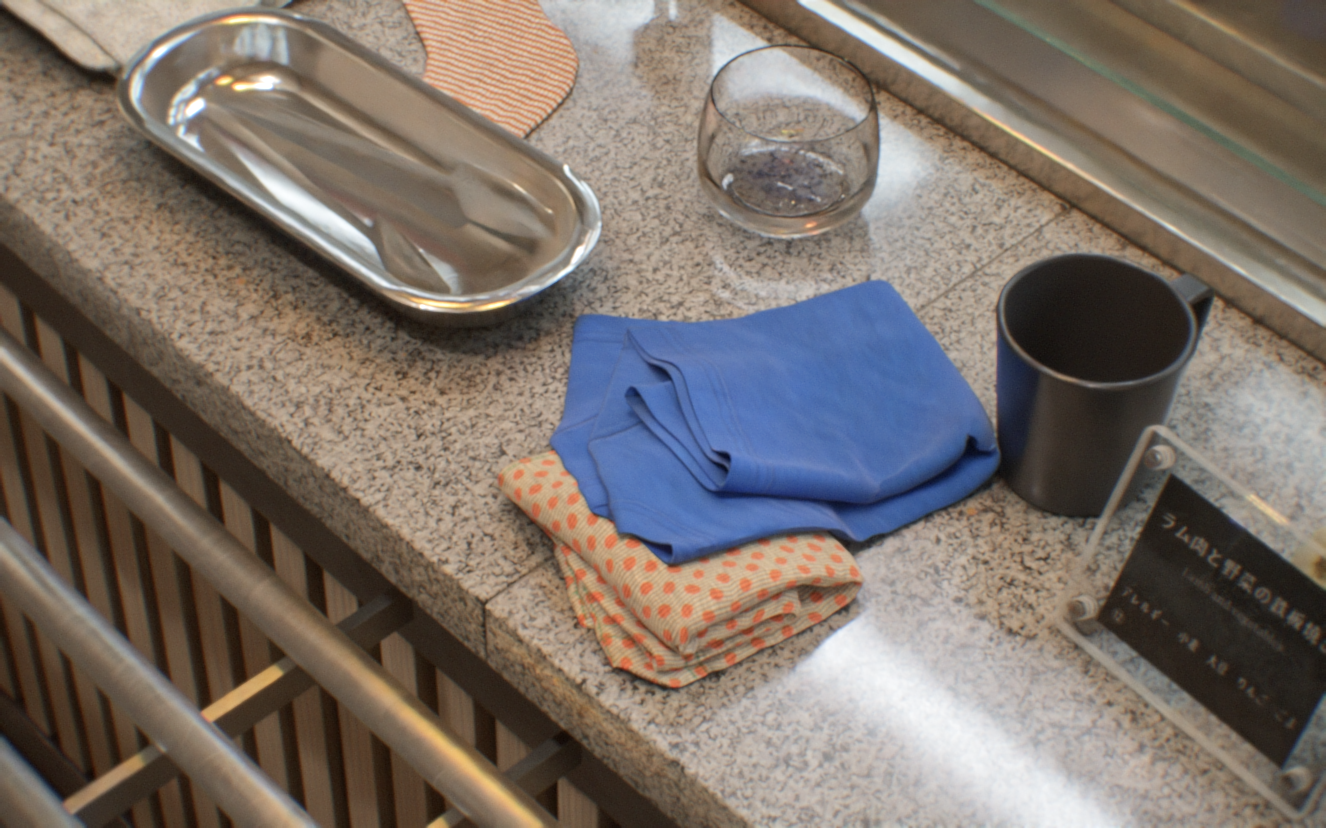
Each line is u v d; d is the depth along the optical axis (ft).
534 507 3.793
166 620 5.156
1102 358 3.972
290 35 4.574
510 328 4.173
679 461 3.809
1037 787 3.528
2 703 6.277
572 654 3.684
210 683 5.139
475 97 4.587
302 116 4.458
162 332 4.152
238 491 4.524
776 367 4.062
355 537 3.967
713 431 3.867
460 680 4.213
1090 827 3.480
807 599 3.737
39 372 4.363
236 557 4.070
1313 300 4.169
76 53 4.567
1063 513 3.889
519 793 3.758
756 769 3.543
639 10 4.809
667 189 4.434
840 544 3.796
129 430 4.821
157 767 3.894
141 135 4.514
